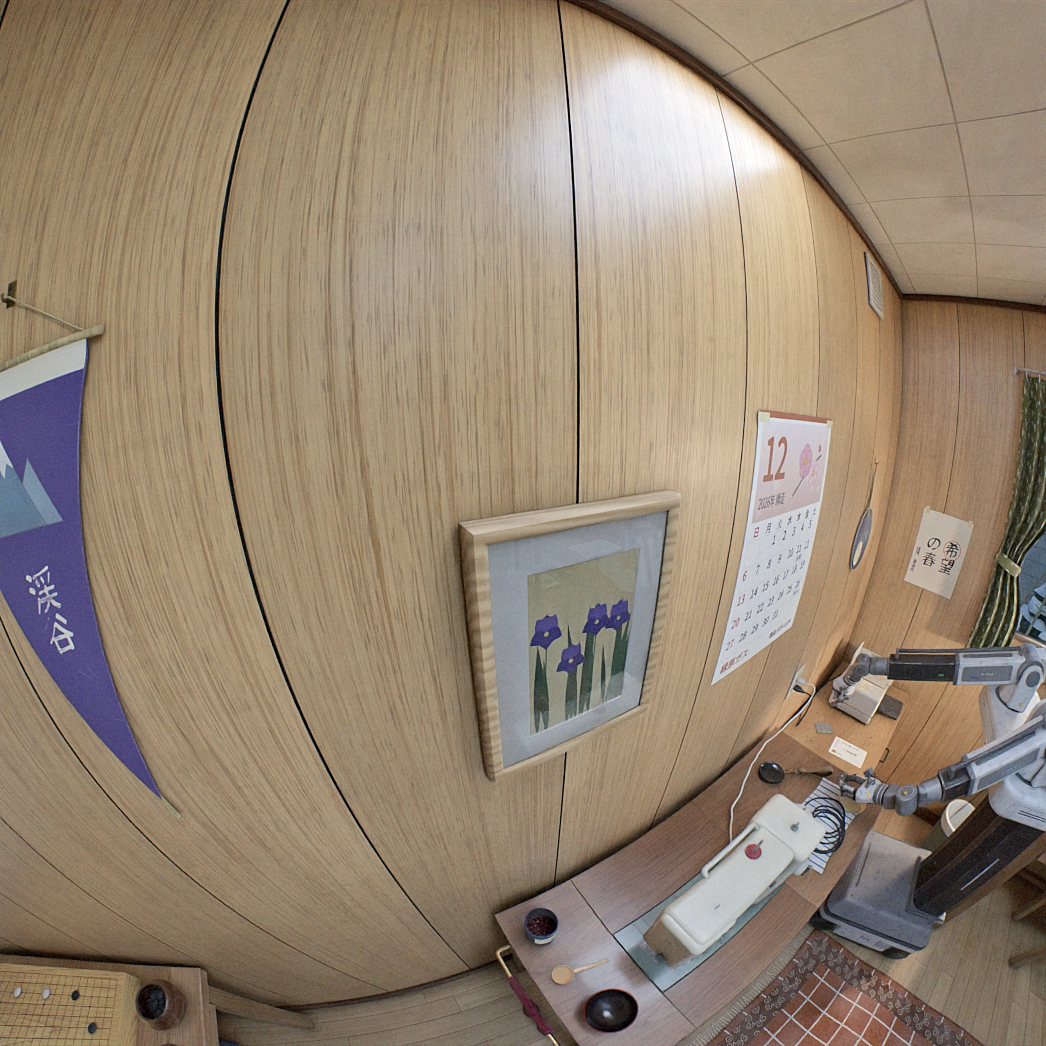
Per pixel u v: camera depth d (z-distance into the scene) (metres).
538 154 0.267
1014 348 0.557
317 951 0.412
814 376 0.604
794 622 0.862
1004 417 0.682
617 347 0.369
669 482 0.457
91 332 0.139
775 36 0.169
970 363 0.770
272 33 0.100
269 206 0.188
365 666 0.331
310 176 0.193
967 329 0.734
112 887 0.182
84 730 0.185
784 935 0.408
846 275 0.627
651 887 0.631
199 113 0.116
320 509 0.279
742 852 0.485
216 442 0.226
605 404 0.381
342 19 0.122
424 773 0.400
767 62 0.231
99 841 0.182
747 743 1.004
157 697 0.232
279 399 0.241
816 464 0.682
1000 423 0.705
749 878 0.428
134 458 0.193
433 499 0.323
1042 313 0.384
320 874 0.367
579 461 0.384
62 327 0.125
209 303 0.193
